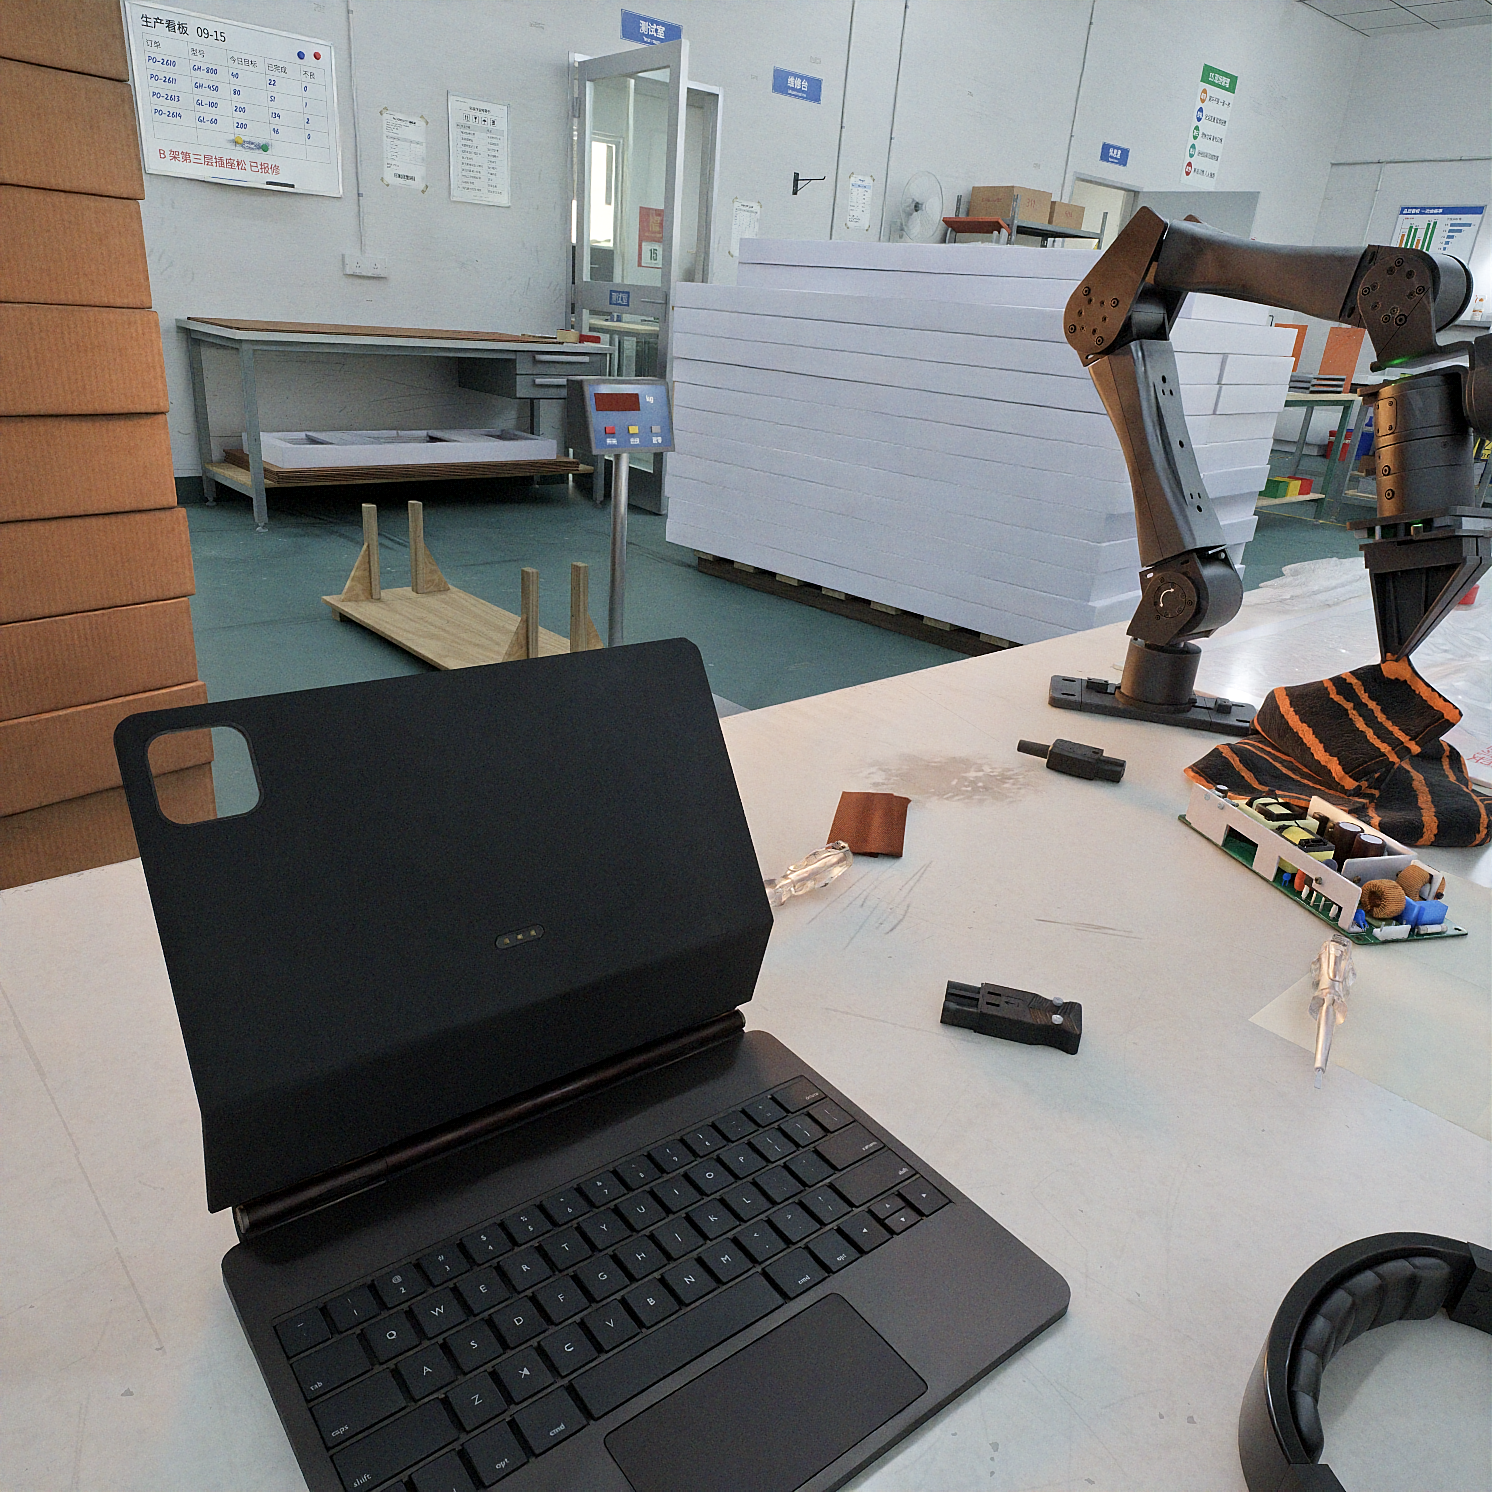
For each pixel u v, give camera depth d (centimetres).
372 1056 40.9
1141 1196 47.0
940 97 730.8
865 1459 34.8
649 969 48.3
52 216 126.9
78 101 125.5
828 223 702.4
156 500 144.2
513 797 46.1
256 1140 39.6
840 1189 45.1
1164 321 101.4
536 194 568.5
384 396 550.1
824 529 402.7
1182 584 98.0
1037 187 823.7
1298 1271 44.0
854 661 360.2
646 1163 45.6
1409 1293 40.7
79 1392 35.6
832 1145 47.4
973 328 344.2
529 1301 39.1
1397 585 86.4
